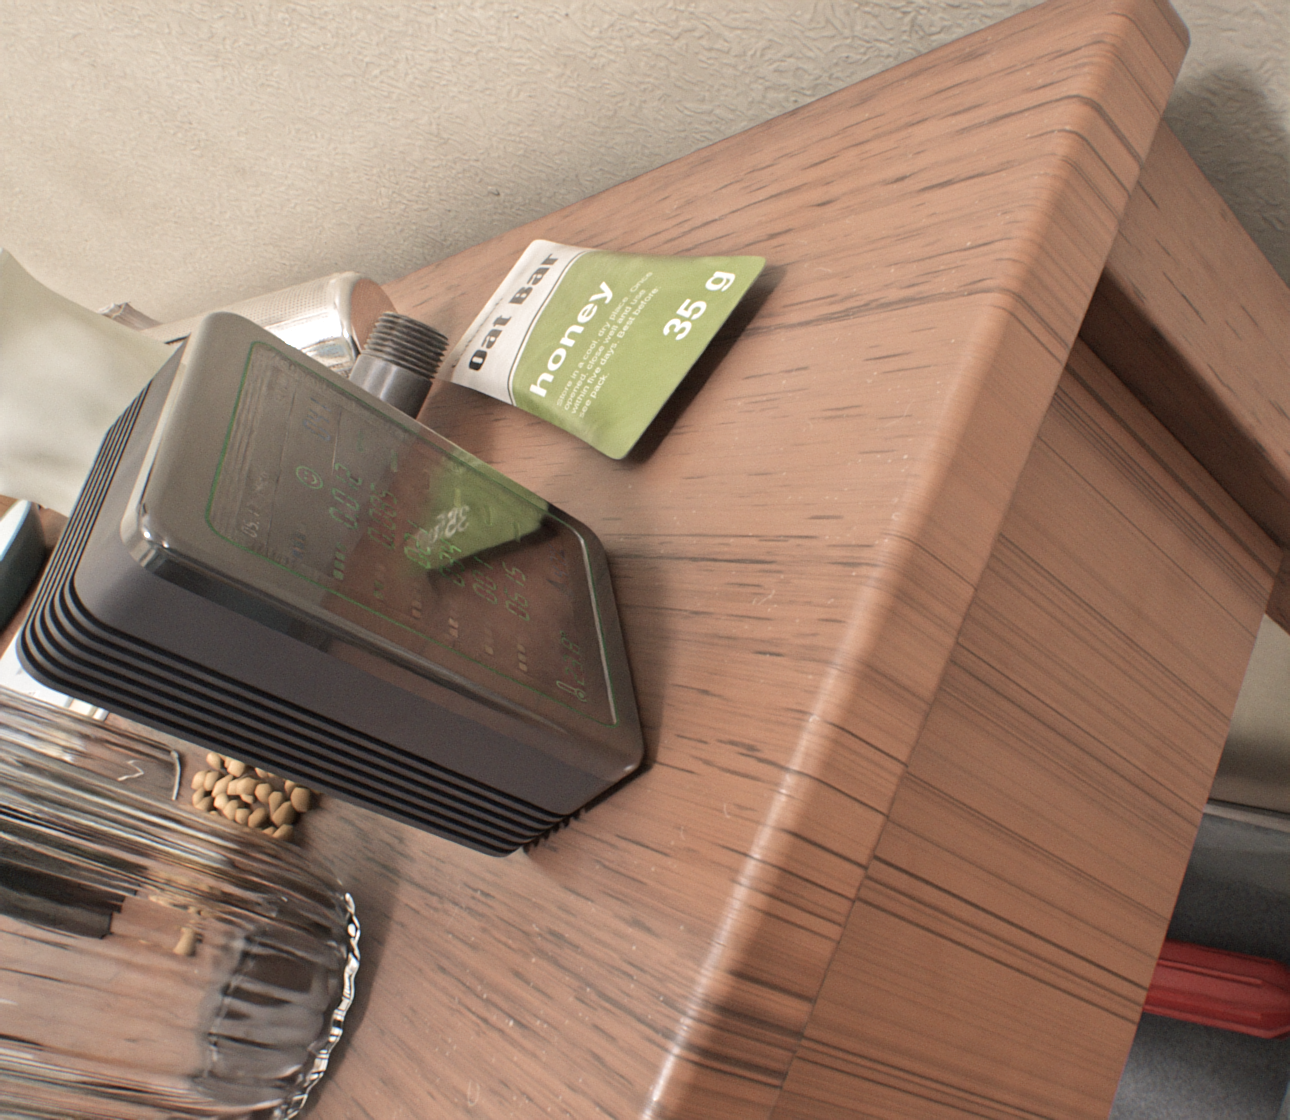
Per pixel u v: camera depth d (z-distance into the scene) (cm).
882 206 21.0
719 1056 14.3
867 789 15.7
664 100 30.7
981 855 21.7
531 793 17.0
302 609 13.9
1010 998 22.4
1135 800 24.8
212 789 29.0
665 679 18.2
